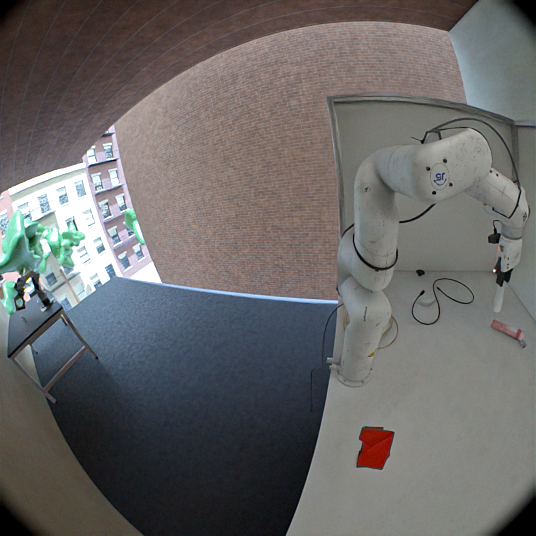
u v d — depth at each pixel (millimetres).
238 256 5692
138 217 6525
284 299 2285
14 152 828
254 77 3218
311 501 222
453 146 161
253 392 1320
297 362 1508
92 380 1393
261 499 601
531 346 241
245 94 3484
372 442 313
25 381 798
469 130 150
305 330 1809
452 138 160
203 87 3614
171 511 473
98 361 1644
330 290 5158
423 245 820
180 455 866
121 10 311
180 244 6326
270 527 425
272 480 712
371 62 2299
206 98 3753
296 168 4004
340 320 736
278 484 684
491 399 233
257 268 5658
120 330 2137
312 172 3929
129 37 585
